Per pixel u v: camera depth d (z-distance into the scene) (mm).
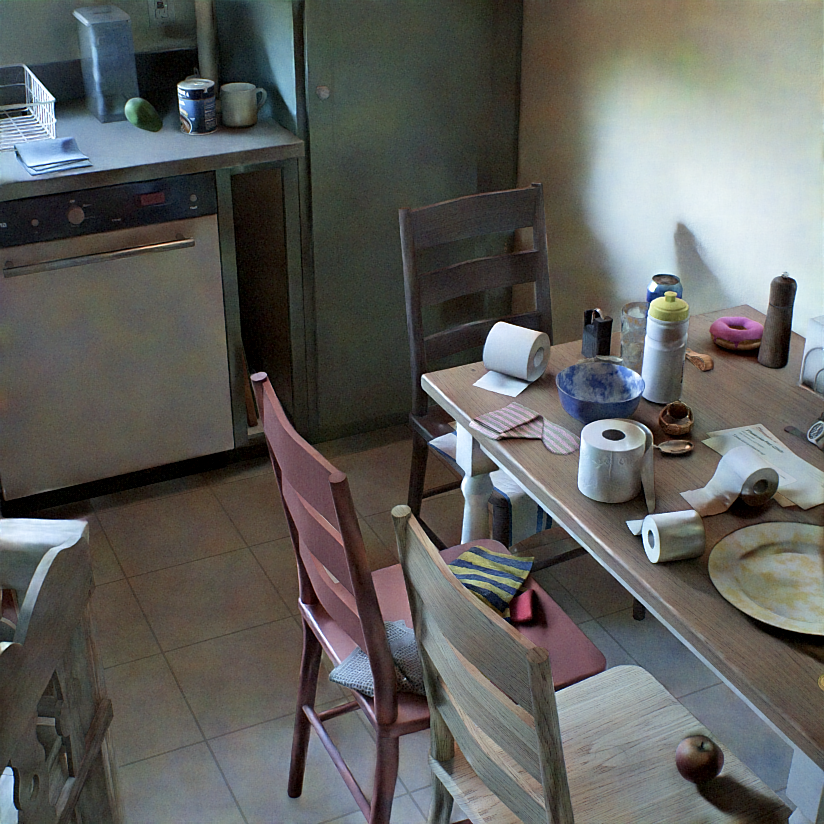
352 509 1797
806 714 1579
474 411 2253
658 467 2089
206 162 2992
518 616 2224
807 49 2369
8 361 3038
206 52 3261
